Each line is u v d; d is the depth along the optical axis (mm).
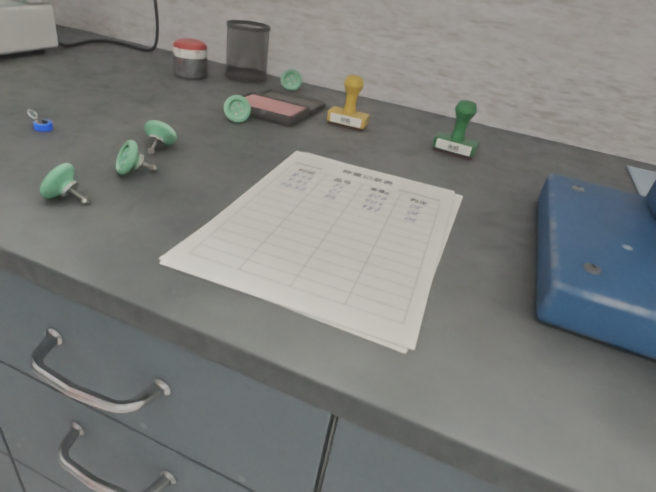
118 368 440
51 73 775
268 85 884
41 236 387
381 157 639
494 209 543
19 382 543
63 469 615
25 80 726
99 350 438
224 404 398
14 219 402
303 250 416
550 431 284
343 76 906
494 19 765
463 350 335
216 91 807
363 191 536
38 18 834
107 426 505
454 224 498
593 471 264
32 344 486
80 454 570
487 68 802
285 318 340
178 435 453
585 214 464
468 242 469
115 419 496
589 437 284
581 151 778
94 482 482
